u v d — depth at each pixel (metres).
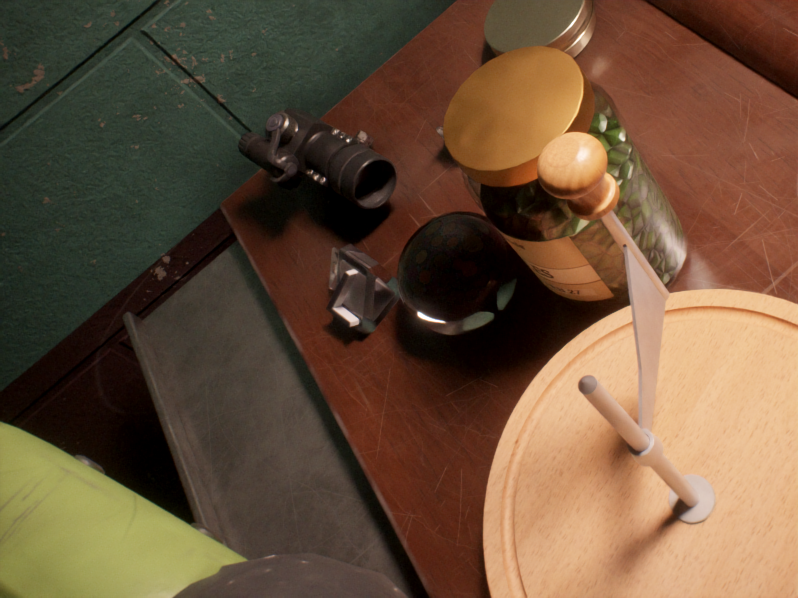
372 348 0.653
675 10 0.689
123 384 0.891
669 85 0.664
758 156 0.600
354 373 0.648
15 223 0.763
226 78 0.784
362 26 0.819
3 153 0.731
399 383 0.627
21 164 0.741
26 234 0.772
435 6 0.843
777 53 0.616
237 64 0.782
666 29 0.694
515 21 0.729
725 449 0.486
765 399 0.491
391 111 0.780
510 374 0.593
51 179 0.758
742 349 0.511
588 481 0.509
